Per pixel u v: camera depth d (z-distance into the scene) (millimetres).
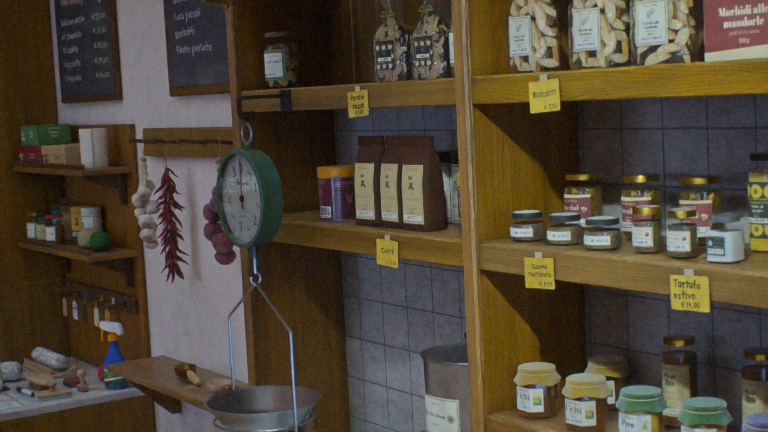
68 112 4743
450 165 2698
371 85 2570
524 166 2385
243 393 2966
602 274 2067
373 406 3159
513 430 2296
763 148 2094
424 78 2534
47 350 4663
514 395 2398
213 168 3795
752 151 2114
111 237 4452
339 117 3162
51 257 4846
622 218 2251
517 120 2370
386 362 3091
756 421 1888
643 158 2320
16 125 4747
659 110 2277
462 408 2488
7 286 4758
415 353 2985
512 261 2253
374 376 3142
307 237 2838
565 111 2434
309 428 3190
